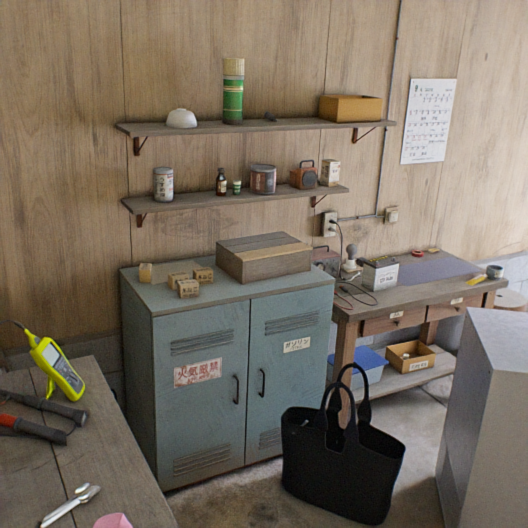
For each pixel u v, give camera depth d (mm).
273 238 2583
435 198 3221
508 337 2148
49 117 2142
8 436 1574
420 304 2716
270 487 2575
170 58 2273
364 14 2608
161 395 2265
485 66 3052
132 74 2227
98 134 2246
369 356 3080
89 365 1915
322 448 2371
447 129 3077
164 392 2267
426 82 2902
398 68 2798
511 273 3782
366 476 2311
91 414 1677
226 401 2432
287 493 2547
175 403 2311
